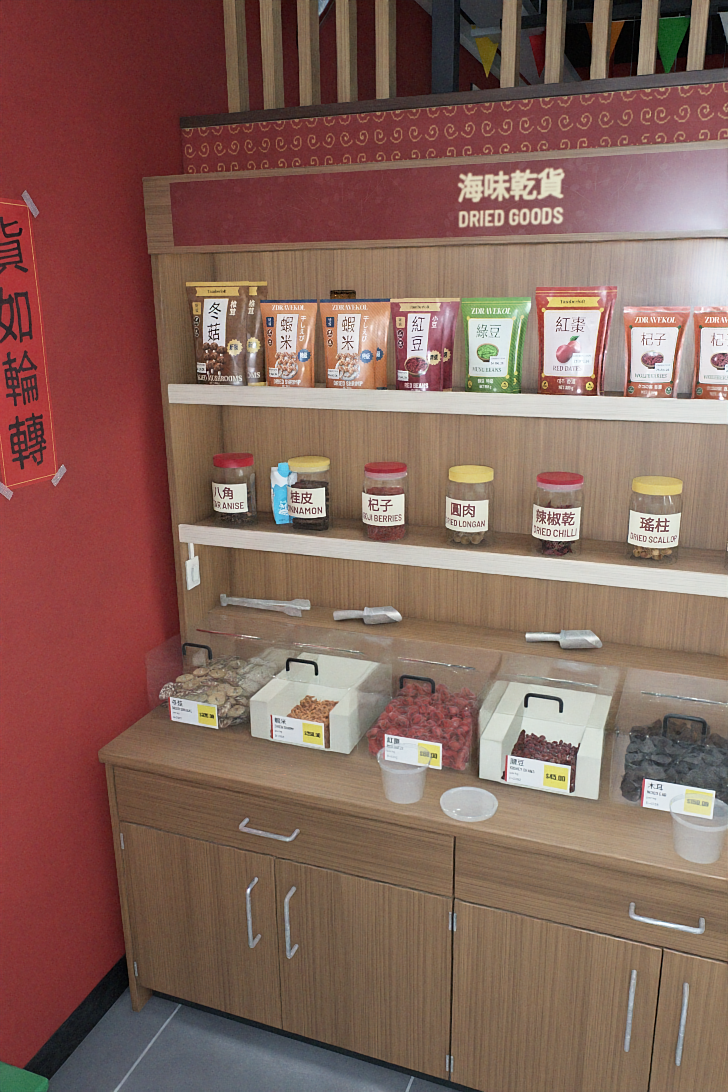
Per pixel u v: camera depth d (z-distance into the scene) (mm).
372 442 2170
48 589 1855
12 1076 1380
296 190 1807
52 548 1855
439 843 1734
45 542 1833
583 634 2069
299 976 1967
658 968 1637
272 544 2072
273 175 1816
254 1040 2109
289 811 1847
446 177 1695
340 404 1912
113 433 2010
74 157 1806
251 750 1960
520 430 2031
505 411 1788
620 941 1650
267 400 1972
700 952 1597
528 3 3441
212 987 2077
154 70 2026
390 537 2042
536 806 1735
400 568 2238
